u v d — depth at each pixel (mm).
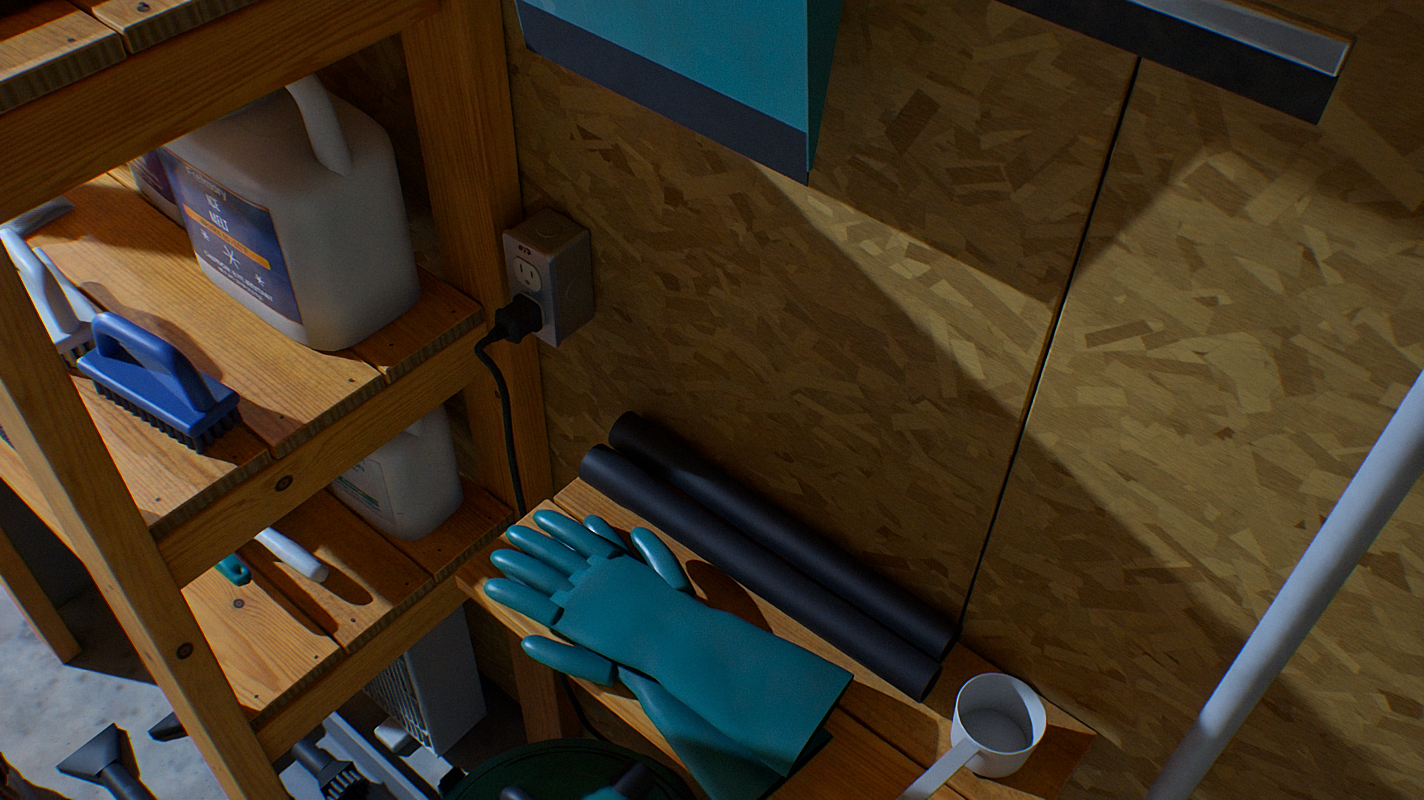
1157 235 642
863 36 697
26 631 1927
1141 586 801
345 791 1692
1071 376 739
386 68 1066
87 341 1030
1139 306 676
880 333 832
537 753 1382
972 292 754
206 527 957
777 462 1007
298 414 1002
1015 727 911
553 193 1002
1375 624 689
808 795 871
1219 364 661
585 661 925
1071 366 734
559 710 1629
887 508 941
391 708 1793
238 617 1218
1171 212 628
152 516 920
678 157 869
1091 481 777
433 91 962
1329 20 521
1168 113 598
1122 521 779
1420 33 499
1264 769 821
